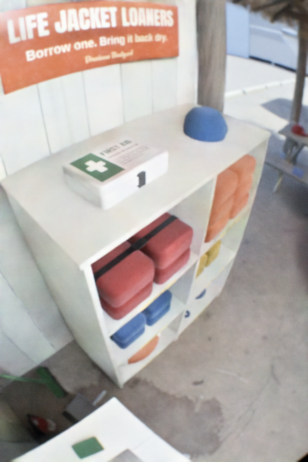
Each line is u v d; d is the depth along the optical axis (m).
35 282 1.275
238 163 1.107
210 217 1.058
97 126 1.064
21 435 1.117
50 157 0.957
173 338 1.703
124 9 0.784
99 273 0.853
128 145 0.820
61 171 0.875
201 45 1.153
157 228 0.984
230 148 0.945
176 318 1.595
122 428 0.686
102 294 0.853
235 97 6.068
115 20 0.797
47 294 1.384
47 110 0.871
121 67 0.970
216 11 0.956
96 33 0.790
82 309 0.891
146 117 1.194
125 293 0.825
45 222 0.694
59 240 0.643
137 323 1.194
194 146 0.957
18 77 0.712
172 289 1.449
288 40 4.015
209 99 1.350
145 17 0.865
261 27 12.190
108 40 0.840
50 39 0.698
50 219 0.701
